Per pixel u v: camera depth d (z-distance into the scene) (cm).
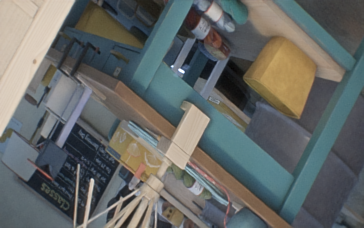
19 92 150.7
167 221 627.7
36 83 667.7
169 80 269.6
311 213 437.0
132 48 286.8
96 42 335.2
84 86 333.5
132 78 264.3
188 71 425.0
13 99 150.5
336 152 438.3
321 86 440.3
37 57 151.1
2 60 149.7
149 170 398.2
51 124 348.7
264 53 305.8
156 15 359.1
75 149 1009.8
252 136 452.3
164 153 263.8
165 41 266.3
